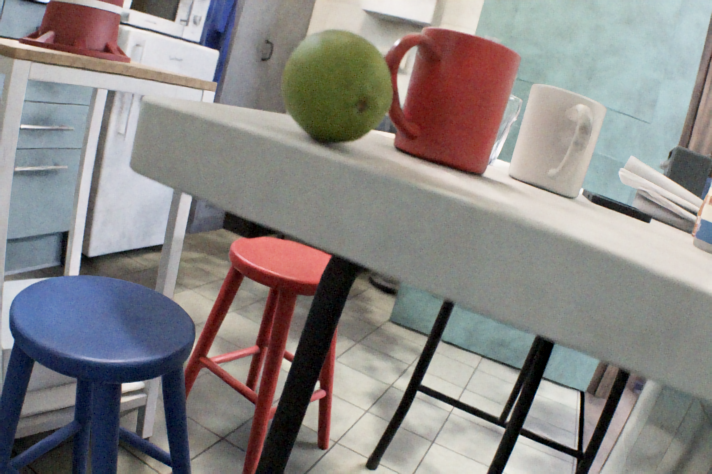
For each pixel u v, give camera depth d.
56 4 0.787
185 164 0.292
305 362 0.426
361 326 2.055
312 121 0.282
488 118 0.384
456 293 0.238
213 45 2.304
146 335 0.655
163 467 1.035
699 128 1.697
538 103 0.498
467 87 0.373
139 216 2.004
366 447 1.310
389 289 2.517
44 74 0.663
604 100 1.766
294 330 1.857
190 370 1.152
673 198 0.716
